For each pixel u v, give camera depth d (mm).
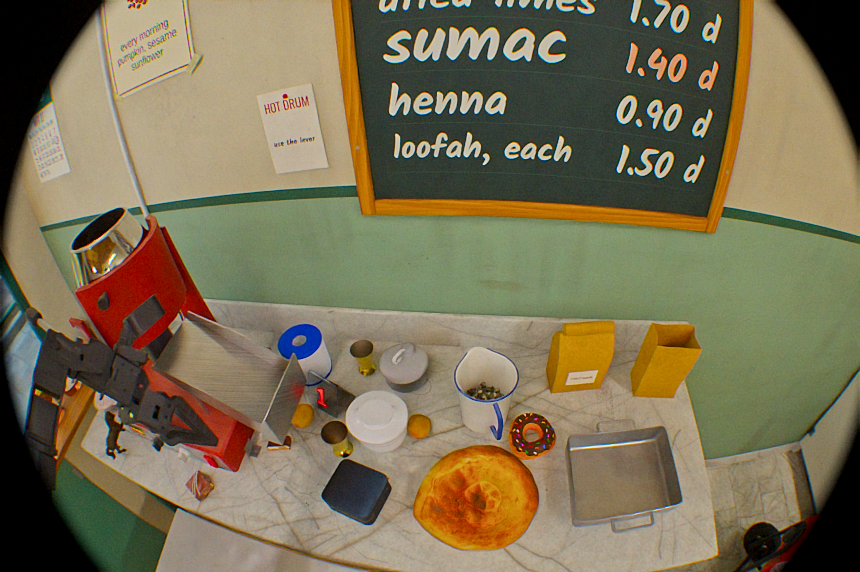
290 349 847
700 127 544
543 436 725
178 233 871
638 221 679
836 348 820
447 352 958
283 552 563
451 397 857
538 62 538
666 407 774
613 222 690
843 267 637
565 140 616
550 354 851
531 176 670
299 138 681
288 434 791
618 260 768
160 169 749
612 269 784
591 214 688
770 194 593
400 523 638
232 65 588
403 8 504
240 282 951
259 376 754
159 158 729
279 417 686
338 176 731
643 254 749
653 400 794
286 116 653
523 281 836
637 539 557
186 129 680
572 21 482
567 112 584
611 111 567
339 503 622
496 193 701
